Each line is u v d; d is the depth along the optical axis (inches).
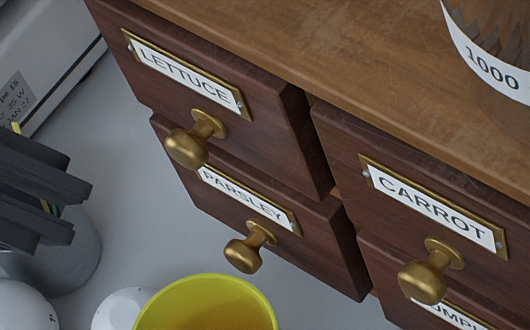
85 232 35.06
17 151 18.13
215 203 30.97
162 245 35.92
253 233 30.10
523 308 23.92
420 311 27.74
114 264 35.96
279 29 23.38
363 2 23.28
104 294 35.56
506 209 21.34
